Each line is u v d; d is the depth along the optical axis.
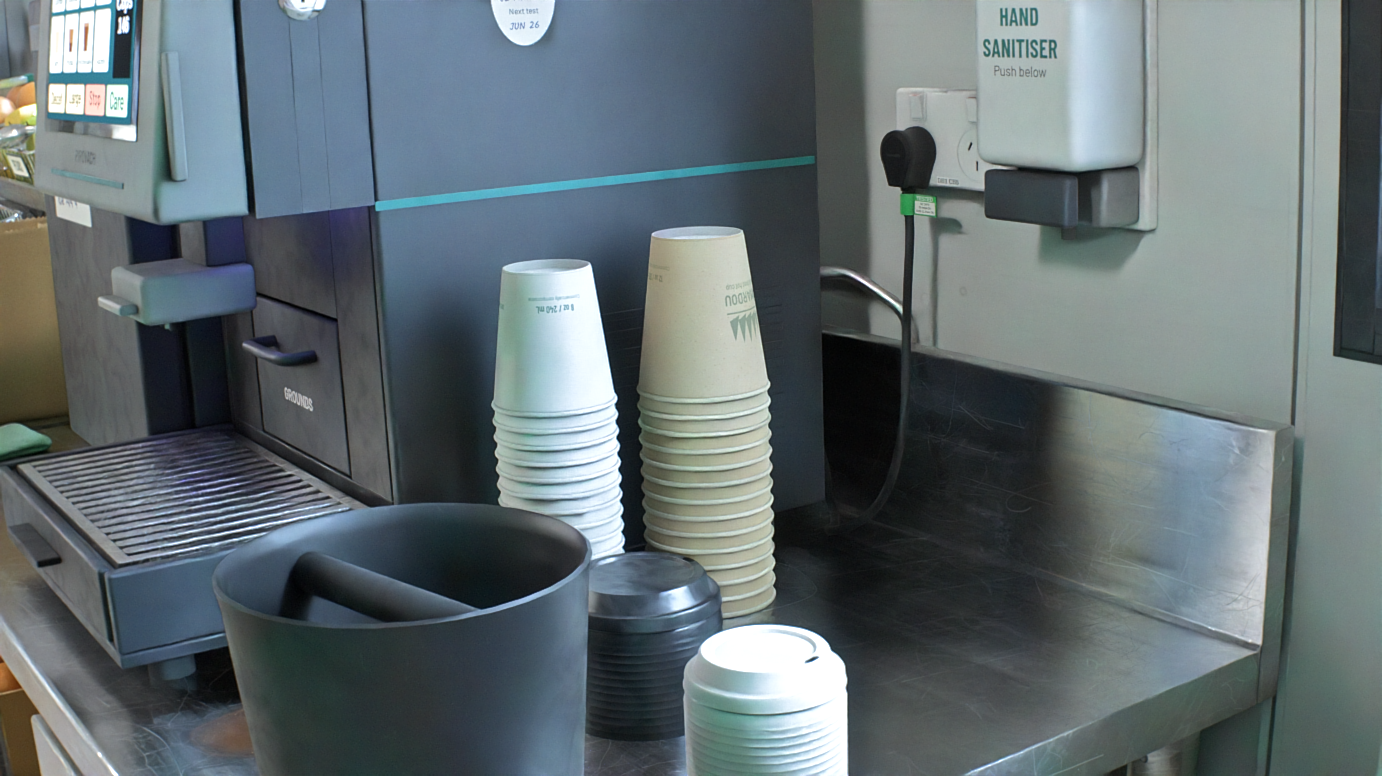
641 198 1.159
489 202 1.092
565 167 1.120
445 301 1.086
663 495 1.108
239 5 0.973
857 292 1.358
